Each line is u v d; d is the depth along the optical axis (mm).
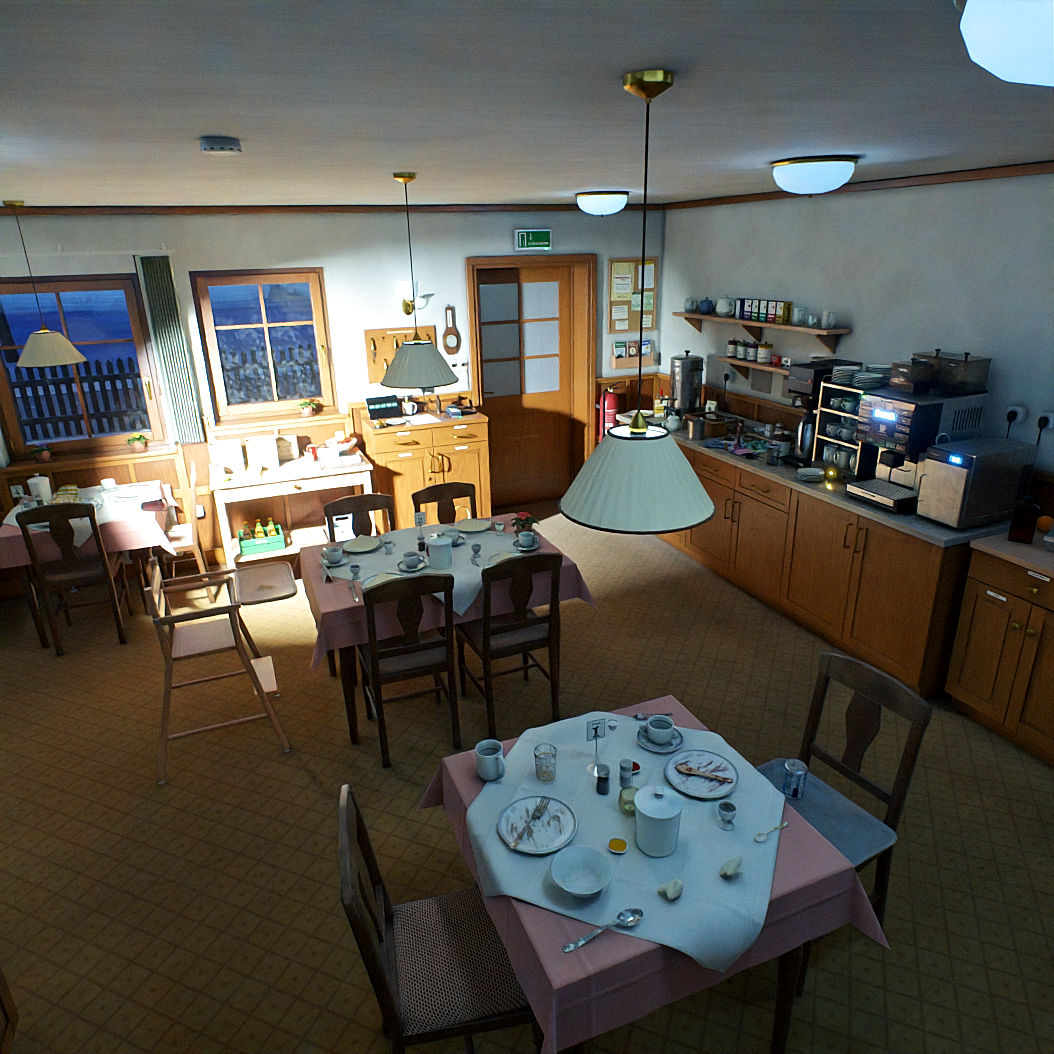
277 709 3800
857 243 4372
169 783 3287
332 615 3184
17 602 5062
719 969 1681
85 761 3445
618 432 1733
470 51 1215
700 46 1221
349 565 3627
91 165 2584
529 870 1825
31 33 1057
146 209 4706
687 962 1675
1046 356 3476
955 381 3615
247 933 2552
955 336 3886
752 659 4142
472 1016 1793
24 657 4360
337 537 5405
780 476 4331
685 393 5572
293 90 1472
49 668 4236
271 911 2635
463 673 3801
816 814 2356
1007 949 2425
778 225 4941
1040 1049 2125
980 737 3451
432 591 3125
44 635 4431
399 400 5728
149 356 5125
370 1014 2271
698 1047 2154
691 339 6037
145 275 4767
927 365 3689
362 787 3232
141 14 986
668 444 1625
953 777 3200
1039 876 2697
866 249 4320
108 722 3730
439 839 2937
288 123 1847
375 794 3189
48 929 2587
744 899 1722
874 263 4283
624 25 1092
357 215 5221
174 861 2863
